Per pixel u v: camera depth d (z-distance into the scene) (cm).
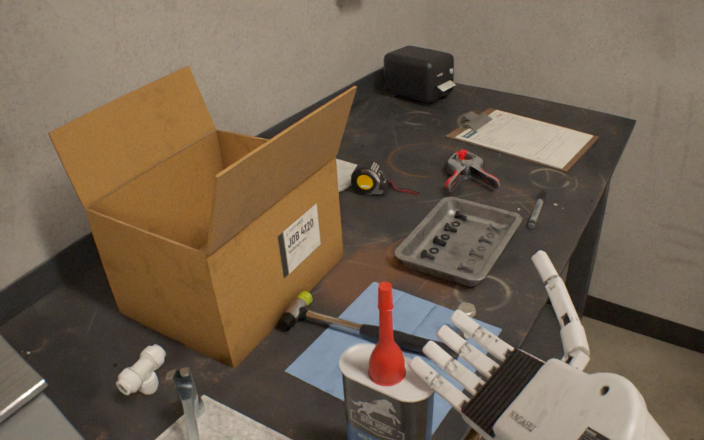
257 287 80.3
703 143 154.2
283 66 137.5
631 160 171.6
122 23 97.2
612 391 30.8
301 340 83.9
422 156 132.3
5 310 87.9
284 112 142.5
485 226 105.8
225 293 74.2
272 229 80.5
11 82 82.0
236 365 79.8
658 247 178.7
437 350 54.1
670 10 142.5
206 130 100.3
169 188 94.8
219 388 76.4
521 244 101.0
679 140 158.8
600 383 32.1
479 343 52.8
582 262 164.1
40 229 93.8
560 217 107.6
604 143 134.1
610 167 123.6
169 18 105.7
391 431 56.7
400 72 157.6
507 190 117.3
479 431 44.9
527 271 94.4
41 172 91.4
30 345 83.9
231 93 125.6
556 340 172.2
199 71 116.1
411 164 129.2
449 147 135.6
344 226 109.3
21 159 87.4
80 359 81.4
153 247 74.9
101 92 97.7
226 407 73.0
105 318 89.5
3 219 86.9
